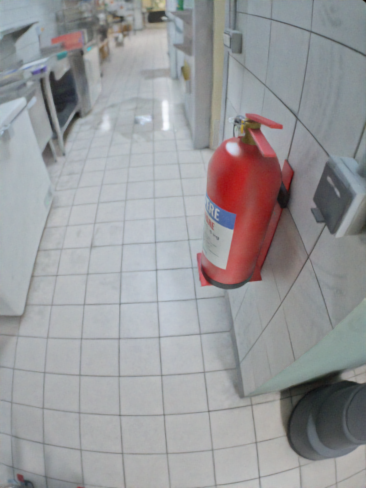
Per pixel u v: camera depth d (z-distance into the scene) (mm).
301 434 862
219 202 568
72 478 845
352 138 320
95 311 1427
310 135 447
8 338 1301
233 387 1163
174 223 1803
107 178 2121
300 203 534
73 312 1421
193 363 1249
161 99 3124
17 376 1167
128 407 1111
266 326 798
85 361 1251
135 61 4640
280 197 593
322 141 408
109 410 1097
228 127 1067
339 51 277
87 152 2389
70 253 1671
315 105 402
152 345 1311
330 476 778
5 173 1240
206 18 1415
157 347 1304
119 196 1981
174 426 1053
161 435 1024
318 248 474
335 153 376
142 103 3062
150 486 851
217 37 1530
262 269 820
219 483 853
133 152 2342
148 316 1410
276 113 580
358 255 345
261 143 436
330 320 431
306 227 517
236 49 713
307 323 521
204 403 1121
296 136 505
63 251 1682
